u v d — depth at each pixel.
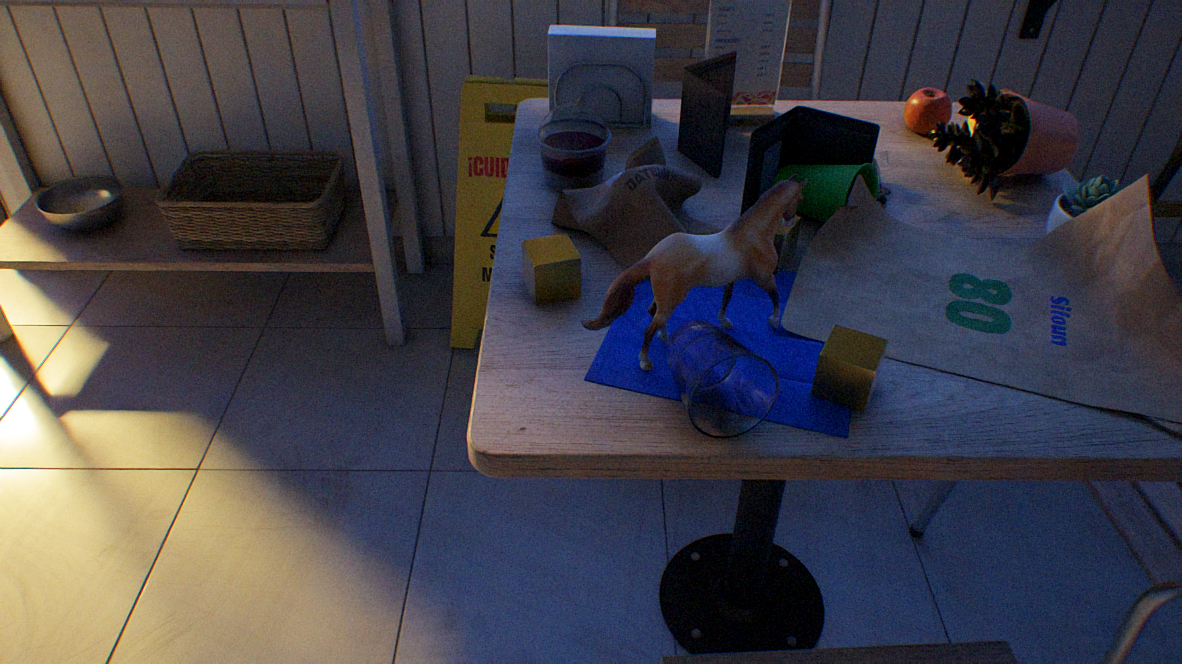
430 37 1.943
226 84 2.007
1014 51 1.969
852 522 1.656
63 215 1.915
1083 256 0.946
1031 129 1.084
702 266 0.793
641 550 1.599
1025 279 0.980
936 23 1.930
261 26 1.926
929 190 1.138
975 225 1.072
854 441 0.782
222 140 2.092
